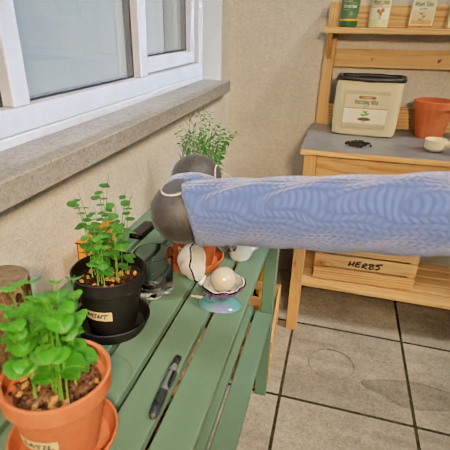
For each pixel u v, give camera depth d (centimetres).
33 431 51.2
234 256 103.8
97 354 59.1
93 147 93.8
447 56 181.7
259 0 193.9
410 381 171.8
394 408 159.6
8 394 53.9
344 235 49.0
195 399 66.5
